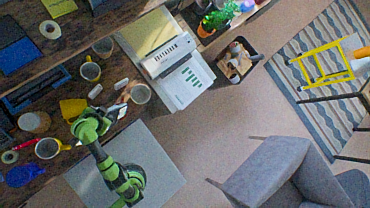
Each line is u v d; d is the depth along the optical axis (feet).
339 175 6.241
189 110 6.407
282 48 8.034
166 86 3.792
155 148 3.898
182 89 3.887
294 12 8.561
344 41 5.994
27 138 2.950
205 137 6.456
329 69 8.751
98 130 2.091
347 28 9.546
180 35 3.821
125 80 3.142
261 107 7.327
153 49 3.825
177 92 3.846
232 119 6.867
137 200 2.734
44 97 3.091
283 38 8.149
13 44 1.738
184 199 5.967
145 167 3.789
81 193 3.398
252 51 5.601
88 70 3.283
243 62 5.416
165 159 3.931
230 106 6.912
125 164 3.631
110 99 3.397
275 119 7.456
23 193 2.847
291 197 5.258
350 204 4.905
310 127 7.935
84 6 2.018
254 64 5.565
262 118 7.274
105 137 3.291
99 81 3.380
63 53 1.897
